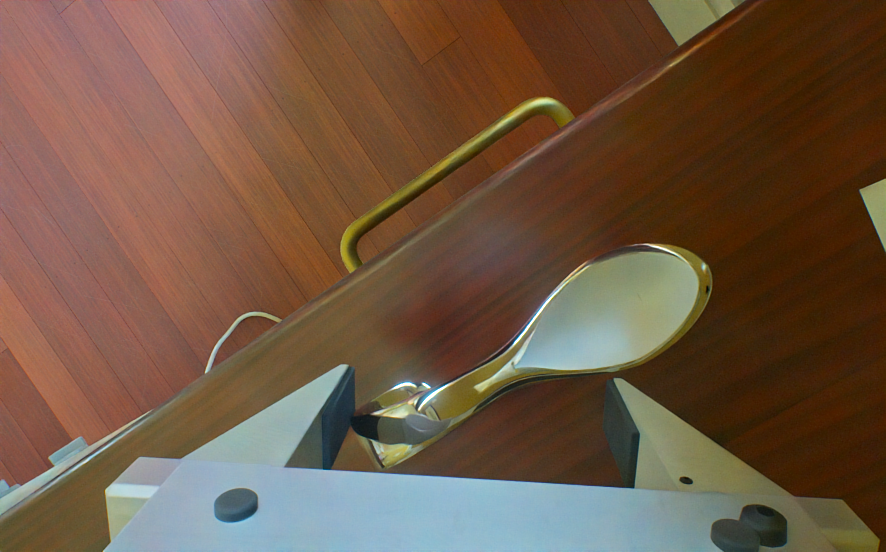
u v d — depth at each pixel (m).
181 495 0.092
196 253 1.069
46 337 1.128
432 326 0.222
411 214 1.009
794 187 0.200
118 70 1.050
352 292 0.225
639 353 0.182
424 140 0.993
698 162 0.203
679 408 0.213
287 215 1.038
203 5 1.017
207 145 1.044
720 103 0.200
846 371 0.204
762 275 0.205
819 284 0.202
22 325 1.132
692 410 0.213
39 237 1.107
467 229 0.216
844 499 0.209
